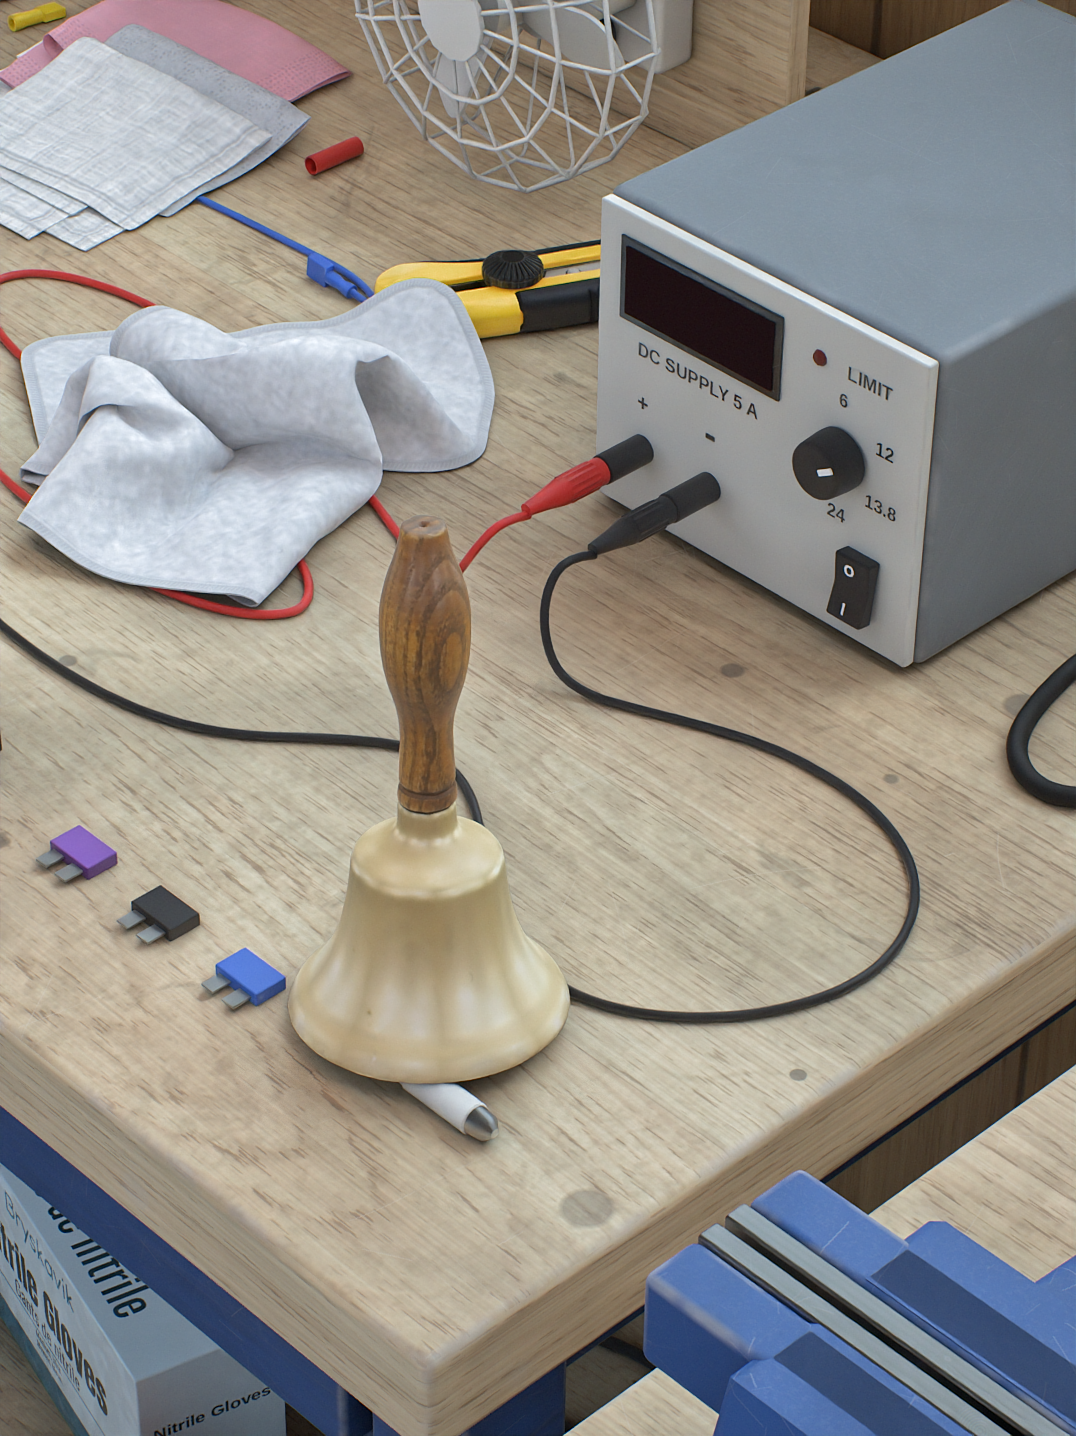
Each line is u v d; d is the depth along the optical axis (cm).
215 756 120.1
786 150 126.8
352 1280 101.7
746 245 121.6
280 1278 103.3
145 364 133.4
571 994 110.8
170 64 154.3
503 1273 101.9
